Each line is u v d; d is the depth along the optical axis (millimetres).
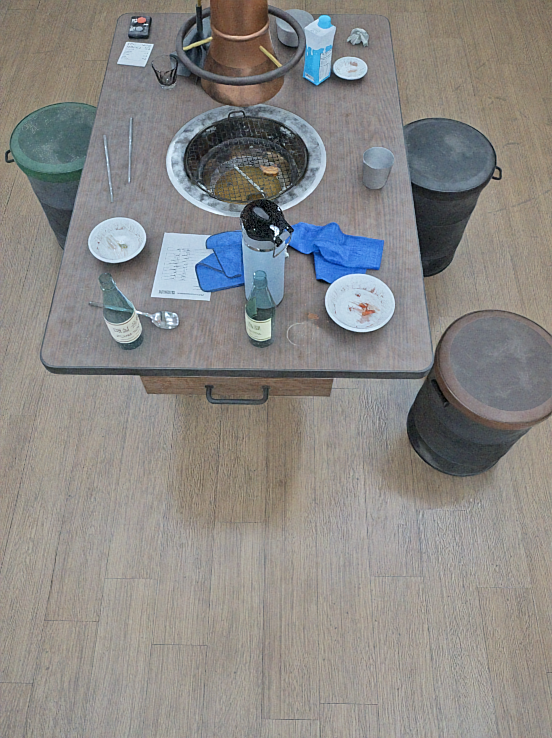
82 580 1667
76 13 2949
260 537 1723
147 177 1419
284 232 1031
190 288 1263
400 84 2686
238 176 1575
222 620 1616
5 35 2865
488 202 2344
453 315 2090
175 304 1243
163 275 1279
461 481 1802
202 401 1932
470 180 1789
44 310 2102
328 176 1420
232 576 1671
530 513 1755
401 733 1490
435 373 1513
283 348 1192
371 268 1279
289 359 1180
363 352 1187
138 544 1713
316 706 1519
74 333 1210
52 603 1638
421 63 2758
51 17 2933
